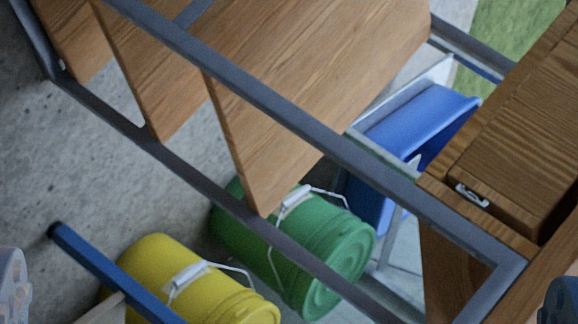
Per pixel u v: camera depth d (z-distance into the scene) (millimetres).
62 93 2069
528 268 1205
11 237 2187
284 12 1526
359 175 1297
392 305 2968
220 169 2695
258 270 2732
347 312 2930
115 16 1626
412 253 3112
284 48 1579
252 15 1467
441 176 1266
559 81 1301
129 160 2365
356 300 1724
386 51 1848
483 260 1229
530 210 1231
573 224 1221
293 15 1549
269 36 1530
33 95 2008
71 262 2404
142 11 1429
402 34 1861
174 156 1884
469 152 1274
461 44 1915
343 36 1700
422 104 3017
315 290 2669
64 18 1855
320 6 1595
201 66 1392
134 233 2543
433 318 1591
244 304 2464
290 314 2898
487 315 1191
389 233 2911
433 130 2914
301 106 1717
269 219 2696
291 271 2654
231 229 2744
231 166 2730
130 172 2393
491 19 3541
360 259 2794
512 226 1251
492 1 3465
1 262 136
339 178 2950
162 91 1826
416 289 3020
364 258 2817
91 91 2134
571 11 1345
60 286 2422
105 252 2490
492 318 1184
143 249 2550
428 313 1590
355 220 2722
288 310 2906
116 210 2431
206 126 2535
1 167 2047
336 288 1737
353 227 2667
